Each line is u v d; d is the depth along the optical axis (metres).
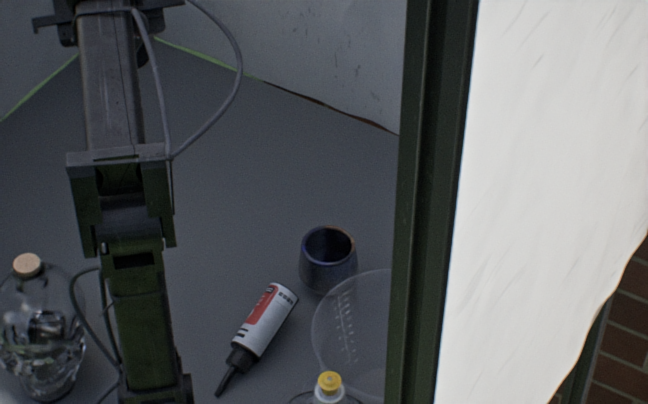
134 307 1.183
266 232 1.627
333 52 1.726
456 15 0.674
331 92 1.782
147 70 1.860
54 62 1.848
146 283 1.162
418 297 0.871
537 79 0.833
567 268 1.224
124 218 1.107
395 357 0.918
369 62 1.706
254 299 1.548
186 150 1.737
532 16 0.764
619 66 1.060
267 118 1.784
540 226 1.009
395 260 0.842
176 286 1.563
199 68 1.863
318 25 1.711
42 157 1.728
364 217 1.646
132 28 1.171
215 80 1.843
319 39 1.728
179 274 1.577
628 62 1.083
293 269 1.582
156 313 1.195
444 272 0.825
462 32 0.680
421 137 0.754
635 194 1.419
